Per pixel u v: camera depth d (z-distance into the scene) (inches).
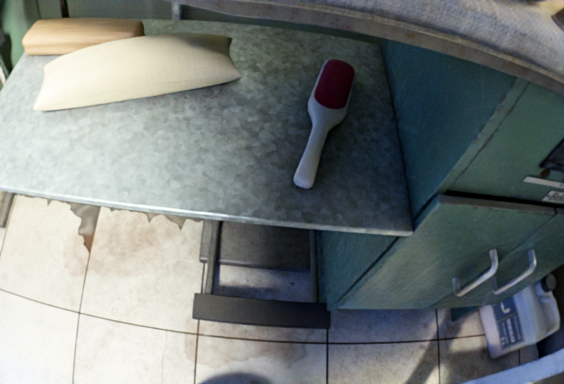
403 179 20.15
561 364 14.87
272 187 18.70
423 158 18.39
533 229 18.85
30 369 30.29
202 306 32.21
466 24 8.29
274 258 41.32
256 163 19.26
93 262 38.65
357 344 38.75
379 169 20.24
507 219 17.78
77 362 32.45
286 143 20.17
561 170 14.80
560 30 9.09
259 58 23.31
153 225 42.25
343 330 39.38
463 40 8.59
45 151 17.68
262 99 21.52
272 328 38.47
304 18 8.83
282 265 41.06
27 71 20.43
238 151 19.47
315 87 21.86
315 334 38.76
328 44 25.10
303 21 8.91
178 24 24.20
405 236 19.76
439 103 16.98
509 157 14.52
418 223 18.41
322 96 20.96
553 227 18.73
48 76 17.53
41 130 18.29
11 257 36.42
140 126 19.39
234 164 19.04
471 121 14.09
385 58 24.90
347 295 28.52
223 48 20.32
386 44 24.79
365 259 25.39
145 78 18.84
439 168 16.64
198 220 43.69
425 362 38.32
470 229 18.66
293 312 33.21
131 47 18.30
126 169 17.96
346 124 21.50
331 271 33.84
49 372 30.87
